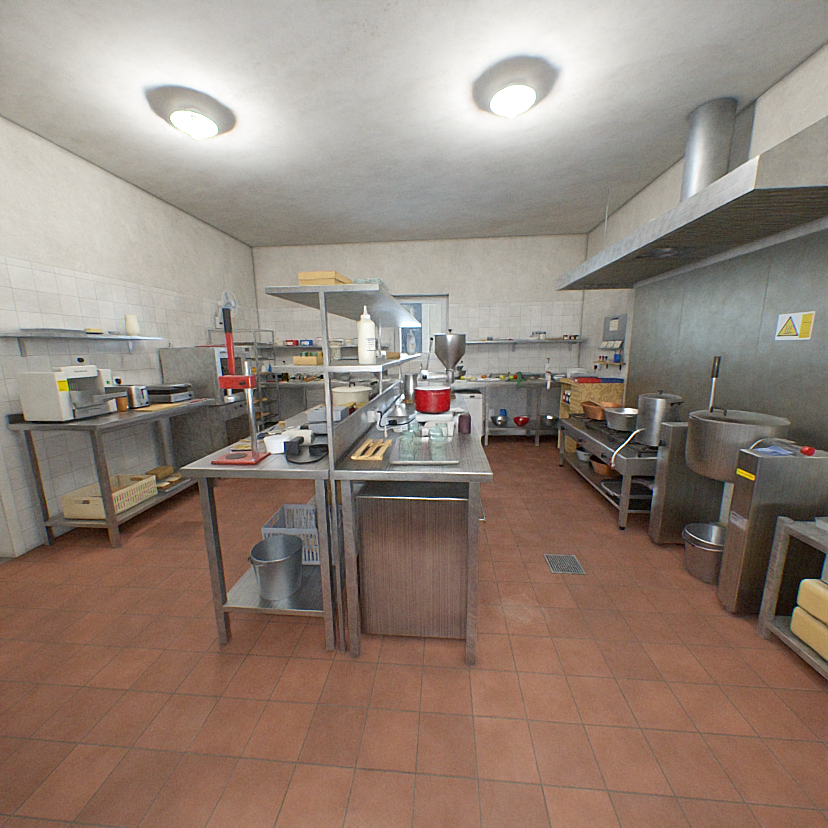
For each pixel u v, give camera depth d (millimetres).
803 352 1971
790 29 1774
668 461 2324
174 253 3843
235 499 3311
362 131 2558
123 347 3232
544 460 4316
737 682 1455
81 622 1828
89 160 2893
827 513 1666
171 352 3579
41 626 1805
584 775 1148
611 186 3500
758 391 2253
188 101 2225
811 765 1166
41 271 2574
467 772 1160
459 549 1583
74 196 2804
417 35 1778
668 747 1224
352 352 5537
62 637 1733
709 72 2047
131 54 1868
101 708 1385
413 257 5205
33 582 2153
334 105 2281
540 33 1777
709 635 1692
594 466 3397
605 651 1611
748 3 1635
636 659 1568
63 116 2350
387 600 1662
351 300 1577
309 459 1592
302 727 1305
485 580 2113
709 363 2670
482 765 1179
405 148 2783
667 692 1417
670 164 3088
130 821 1051
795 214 1800
